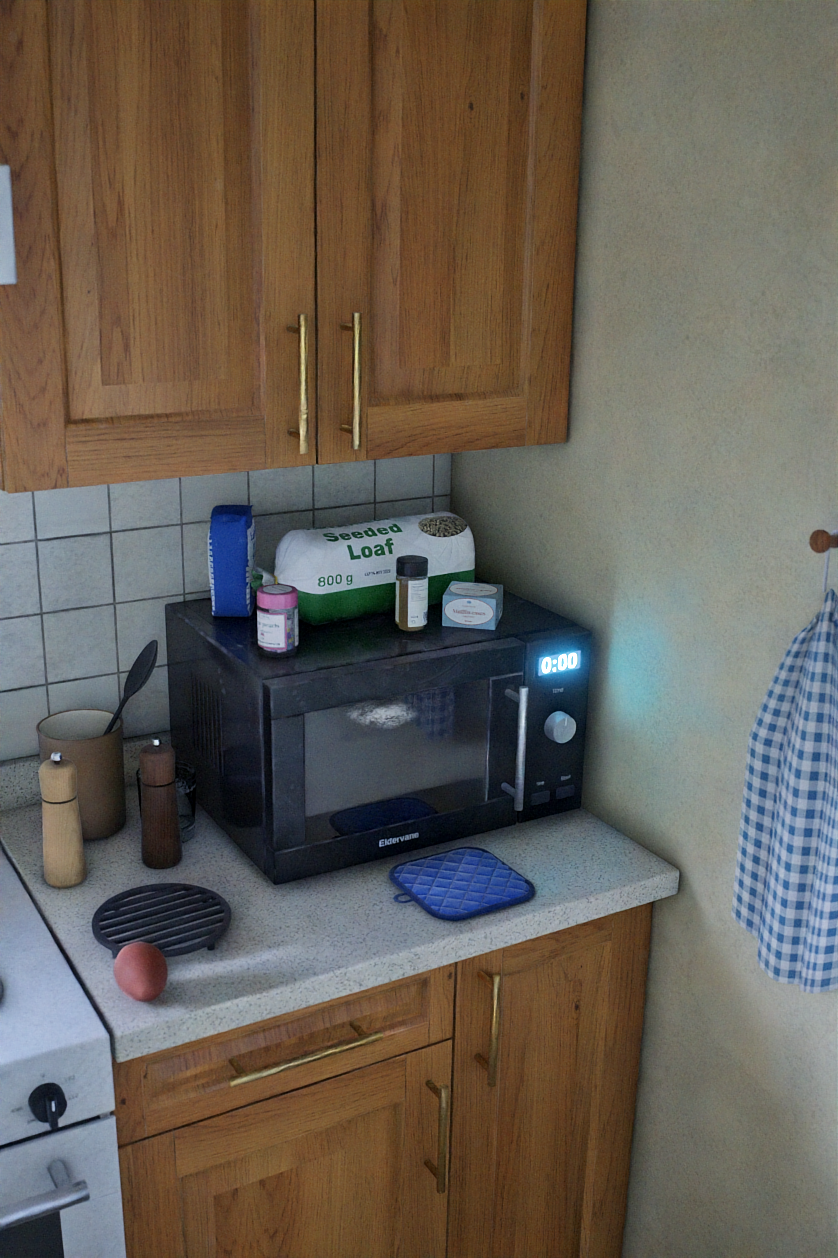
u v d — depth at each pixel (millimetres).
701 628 1685
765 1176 1719
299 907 1677
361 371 1635
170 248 1516
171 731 1984
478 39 1634
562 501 1910
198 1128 1558
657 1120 1915
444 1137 1704
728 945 1723
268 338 1605
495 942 1652
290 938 1606
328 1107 1649
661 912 1840
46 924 1644
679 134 1590
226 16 1475
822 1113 1609
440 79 1624
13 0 1358
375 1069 1671
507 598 1980
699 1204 1853
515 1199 1876
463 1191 1815
